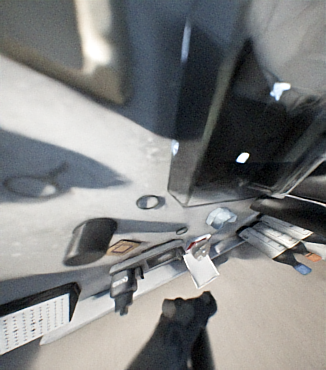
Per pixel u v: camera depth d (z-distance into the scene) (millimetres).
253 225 413
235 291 266
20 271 100
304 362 176
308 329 213
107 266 163
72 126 56
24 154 55
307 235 274
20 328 119
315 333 209
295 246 312
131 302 132
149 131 73
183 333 67
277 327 212
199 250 253
